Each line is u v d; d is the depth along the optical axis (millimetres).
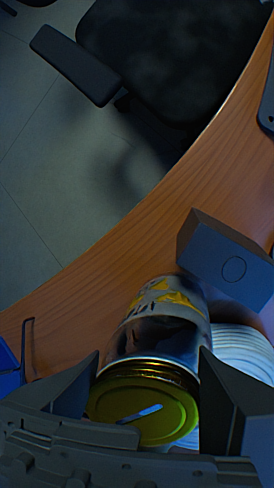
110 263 235
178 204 186
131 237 221
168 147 755
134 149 859
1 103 1428
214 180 160
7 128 1386
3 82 1419
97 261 247
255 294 74
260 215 121
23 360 269
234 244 94
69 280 272
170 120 407
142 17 415
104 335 227
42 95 1203
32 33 1250
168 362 71
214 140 160
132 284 213
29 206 1254
